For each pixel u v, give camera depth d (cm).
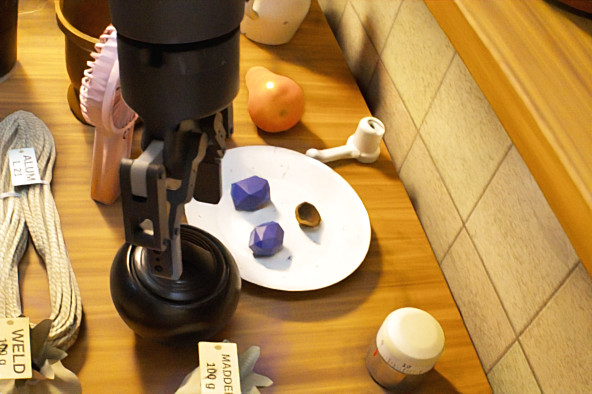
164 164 44.6
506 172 72.0
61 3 73.0
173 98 40.7
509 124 35.1
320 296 72.6
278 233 73.2
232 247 73.0
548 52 38.1
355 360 68.4
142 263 58.9
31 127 74.1
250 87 88.0
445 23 40.5
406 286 76.6
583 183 30.4
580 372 61.0
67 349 60.8
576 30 41.4
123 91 42.3
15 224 65.4
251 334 67.3
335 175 82.4
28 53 86.4
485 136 75.4
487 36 37.2
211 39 40.5
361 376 67.3
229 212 76.4
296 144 87.5
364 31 102.8
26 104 80.1
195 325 58.1
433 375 69.4
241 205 76.1
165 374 61.9
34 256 66.4
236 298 61.2
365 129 86.0
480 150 76.4
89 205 72.6
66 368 59.5
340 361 67.8
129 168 40.5
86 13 79.0
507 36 37.9
